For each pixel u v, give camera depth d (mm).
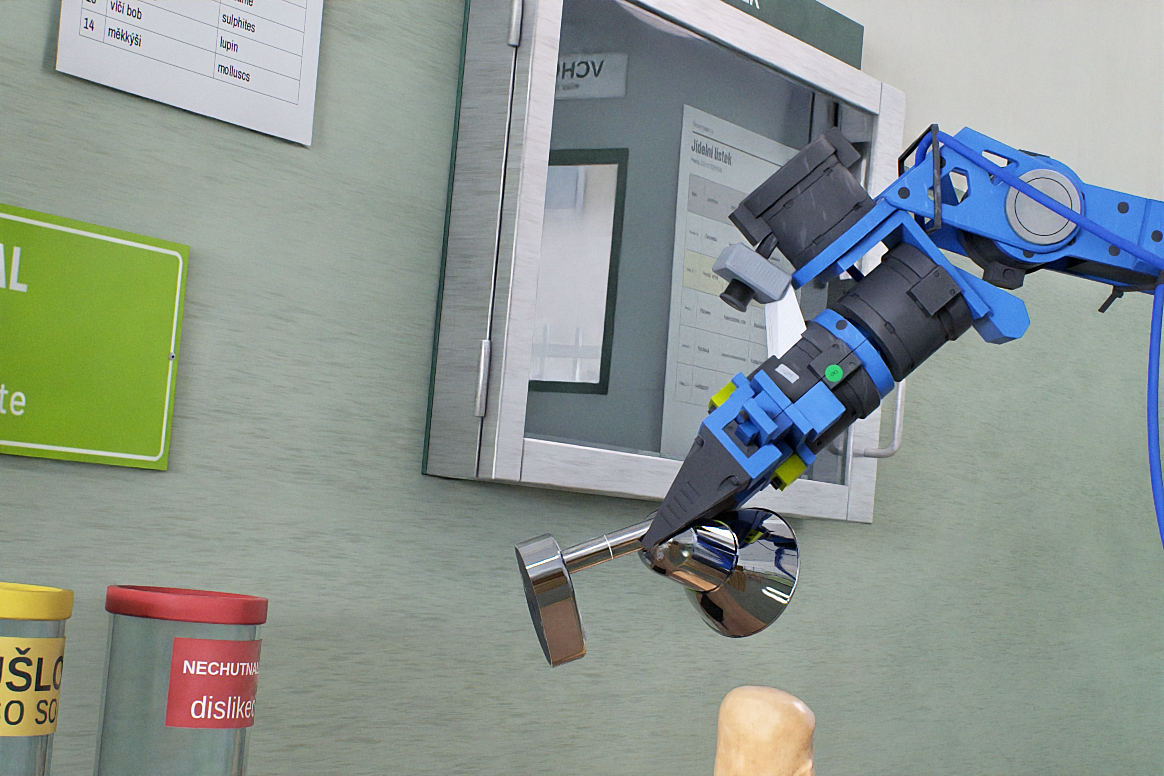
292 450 1366
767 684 1886
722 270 1211
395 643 1458
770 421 1113
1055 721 2442
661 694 1742
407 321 1456
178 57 1266
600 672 1667
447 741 1510
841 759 2008
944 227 1267
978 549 2248
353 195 1406
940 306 1193
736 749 1288
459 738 1521
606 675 1674
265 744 1355
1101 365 2519
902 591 2102
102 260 1220
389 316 1440
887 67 2034
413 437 1466
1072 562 2467
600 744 1671
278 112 1337
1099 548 2535
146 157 1253
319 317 1382
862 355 1195
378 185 1426
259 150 1331
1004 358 2286
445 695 1506
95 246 1215
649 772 1731
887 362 1218
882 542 2062
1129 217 1210
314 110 1371
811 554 1945
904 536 2102
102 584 1237
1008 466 2305
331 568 1401
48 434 1192
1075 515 2469
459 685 1519
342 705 1415
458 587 1514
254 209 1329
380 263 1431
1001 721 2315
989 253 1232
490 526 1542
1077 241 1207
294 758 1378
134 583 1257
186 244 1282
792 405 1147
